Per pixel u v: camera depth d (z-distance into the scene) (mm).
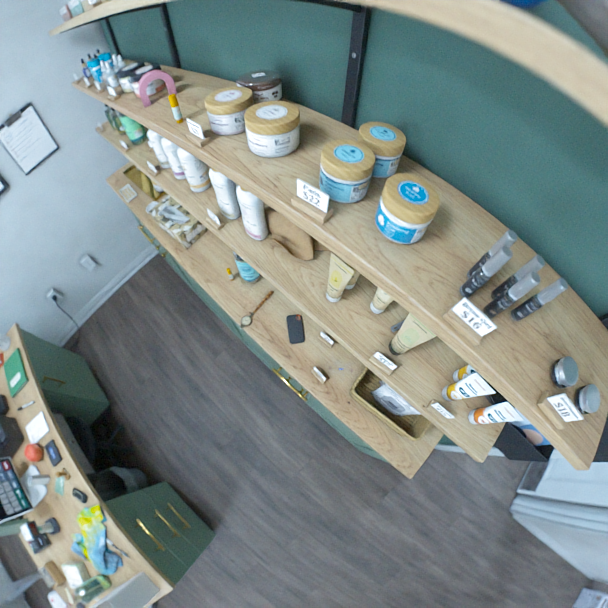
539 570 1004
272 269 667
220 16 418
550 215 305
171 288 1963
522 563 1069
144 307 1902
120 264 1881
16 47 462
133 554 674
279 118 365
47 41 559
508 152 298
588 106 68
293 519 1359
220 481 1448
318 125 459
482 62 229
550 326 299
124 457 1472
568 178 246
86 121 1019
